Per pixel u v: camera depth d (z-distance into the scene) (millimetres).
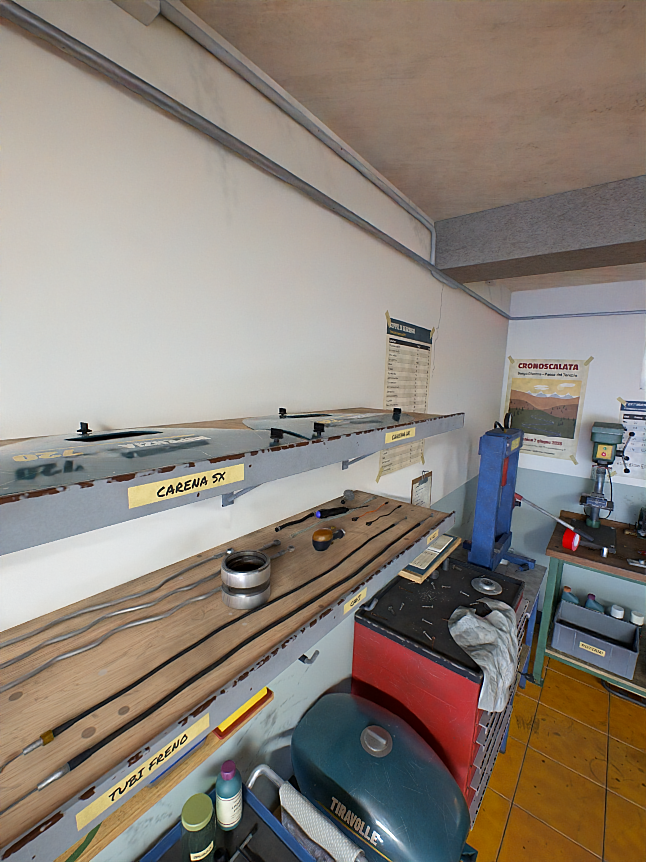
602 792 1600
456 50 708
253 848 791
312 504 1097
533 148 1007
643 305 2219
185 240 690
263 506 937
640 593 2364
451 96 831
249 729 994
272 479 458
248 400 858
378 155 1074
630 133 919
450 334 1809
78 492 288
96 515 300
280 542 849
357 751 1003
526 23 642
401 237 1324
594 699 2101
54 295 540
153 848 756
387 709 1184
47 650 501
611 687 2187
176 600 628
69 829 308
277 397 931
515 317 2648
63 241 540
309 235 951
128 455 401
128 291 622
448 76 773
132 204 609
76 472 339
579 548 2086
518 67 740
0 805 314
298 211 910
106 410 618
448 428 935
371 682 1342
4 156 475
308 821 811
